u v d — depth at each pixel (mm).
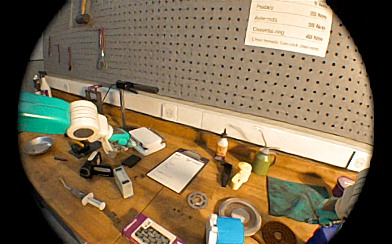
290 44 535
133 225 377
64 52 1081
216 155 707
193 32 663
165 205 471
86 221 382
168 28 700
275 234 405
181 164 656
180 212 454
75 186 484
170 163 654
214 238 297
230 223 323
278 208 488
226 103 715
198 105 793
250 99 666
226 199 515
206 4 600
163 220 424
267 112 655
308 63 532
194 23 647
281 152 704
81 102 273
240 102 687
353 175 575
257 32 566
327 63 505
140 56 833
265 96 637
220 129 731
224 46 634
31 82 1604
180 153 727
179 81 772
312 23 480
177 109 789
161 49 751
